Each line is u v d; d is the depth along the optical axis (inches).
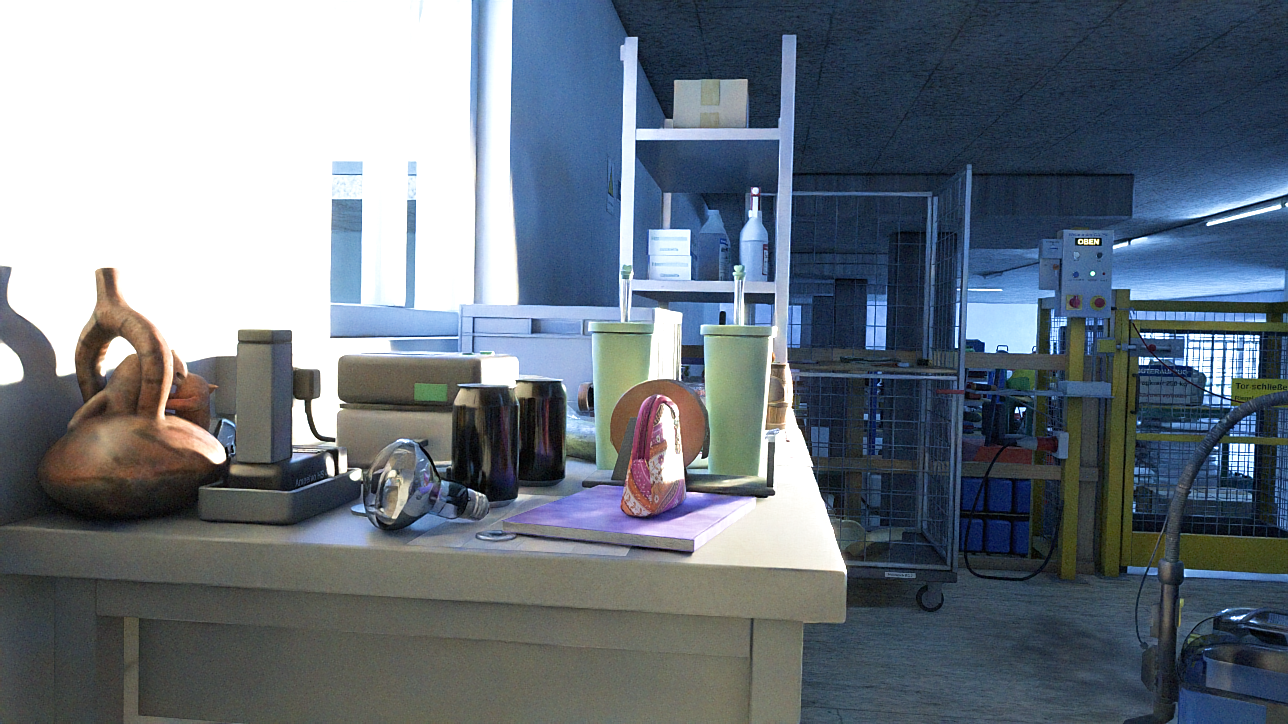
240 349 33.75
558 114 117.00
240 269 47.38
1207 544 164.73
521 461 42.16
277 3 50.20
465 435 36.73
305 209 53.85
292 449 35.30
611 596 29.55
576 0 125.73
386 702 34.22
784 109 99.97
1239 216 372.37
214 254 45.12
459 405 36.88
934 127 239.92
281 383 34.33
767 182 129.02
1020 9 152.37
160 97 40.81
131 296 39.31
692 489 41.22
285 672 34.66
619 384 46.07
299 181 53.07
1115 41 167.54
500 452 36.85
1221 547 164.47
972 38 167.73
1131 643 130.50
